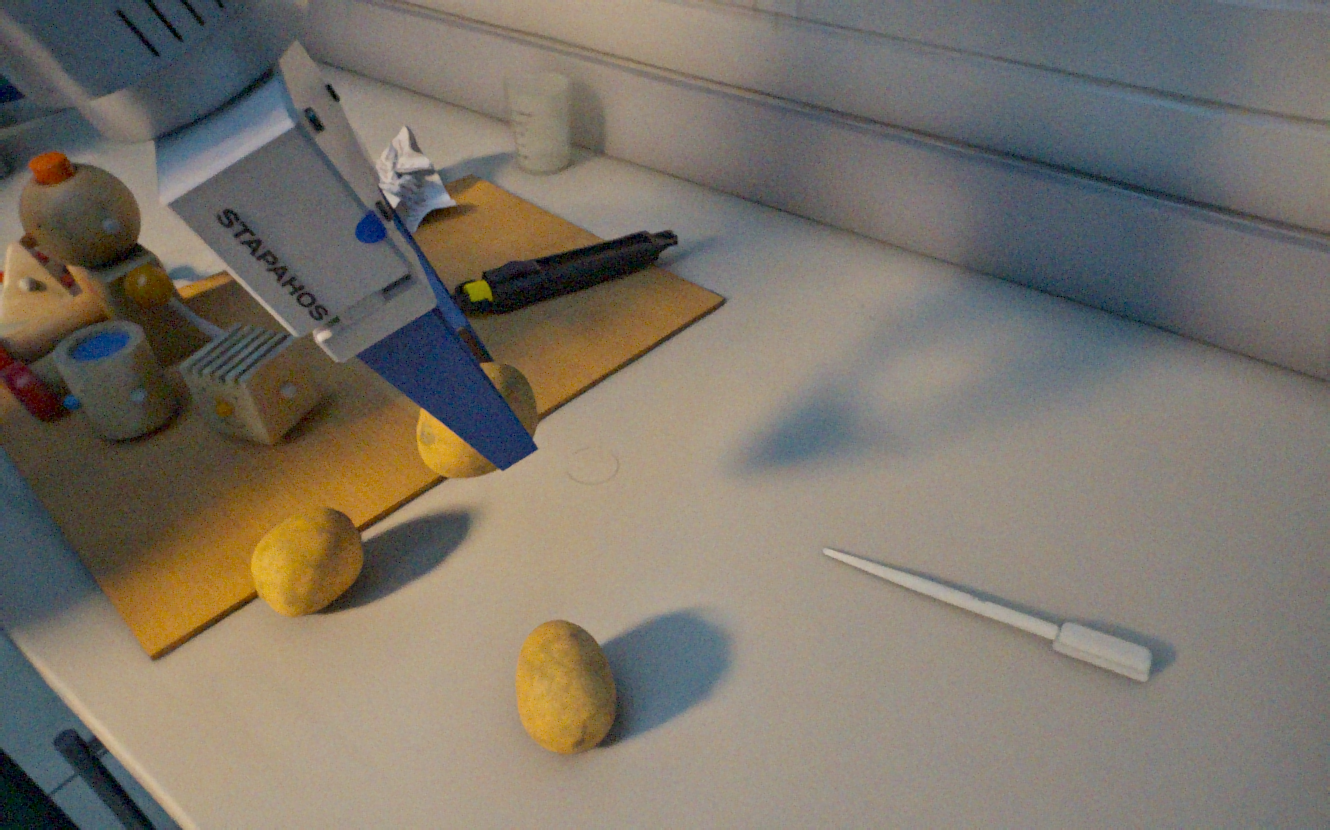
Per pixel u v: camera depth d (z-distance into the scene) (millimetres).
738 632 400
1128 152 573
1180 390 539
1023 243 615
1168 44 528
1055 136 595
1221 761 354
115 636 398
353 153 246
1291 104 509
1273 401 531
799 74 683
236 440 494
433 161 794
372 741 359
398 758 353
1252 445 501
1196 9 511
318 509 399
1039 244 609
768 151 700
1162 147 559
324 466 478
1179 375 551
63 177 478
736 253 669
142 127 204
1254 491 472
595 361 553
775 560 433
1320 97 500
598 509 459
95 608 410
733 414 520
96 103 200
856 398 532
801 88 688
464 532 447
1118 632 402
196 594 410
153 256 511
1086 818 336
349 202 207
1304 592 420
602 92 771
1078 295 611
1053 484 476
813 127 665
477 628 402
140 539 437
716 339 581
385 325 239
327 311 223
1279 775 350
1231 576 427
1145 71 543
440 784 345
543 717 329
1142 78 546
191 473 473
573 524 451
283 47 209
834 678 382
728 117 706
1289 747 359
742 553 437
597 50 789
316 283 217
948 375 550
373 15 901
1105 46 549
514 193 746
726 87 731
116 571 421
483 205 718
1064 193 581
